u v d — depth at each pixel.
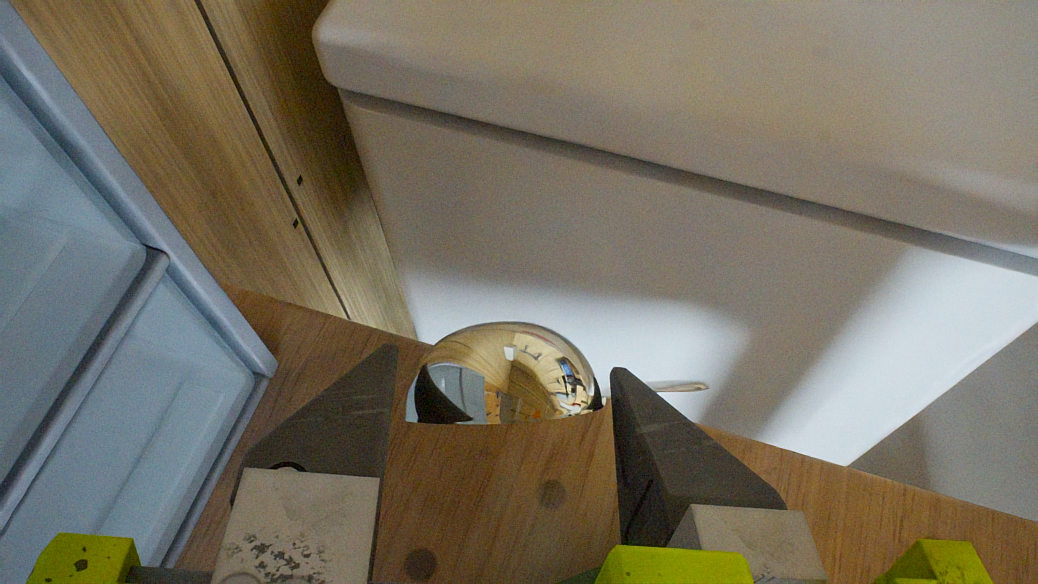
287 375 0.312
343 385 0.164
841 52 0.457
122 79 0.433
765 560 0.127
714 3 0.480
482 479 0.289
